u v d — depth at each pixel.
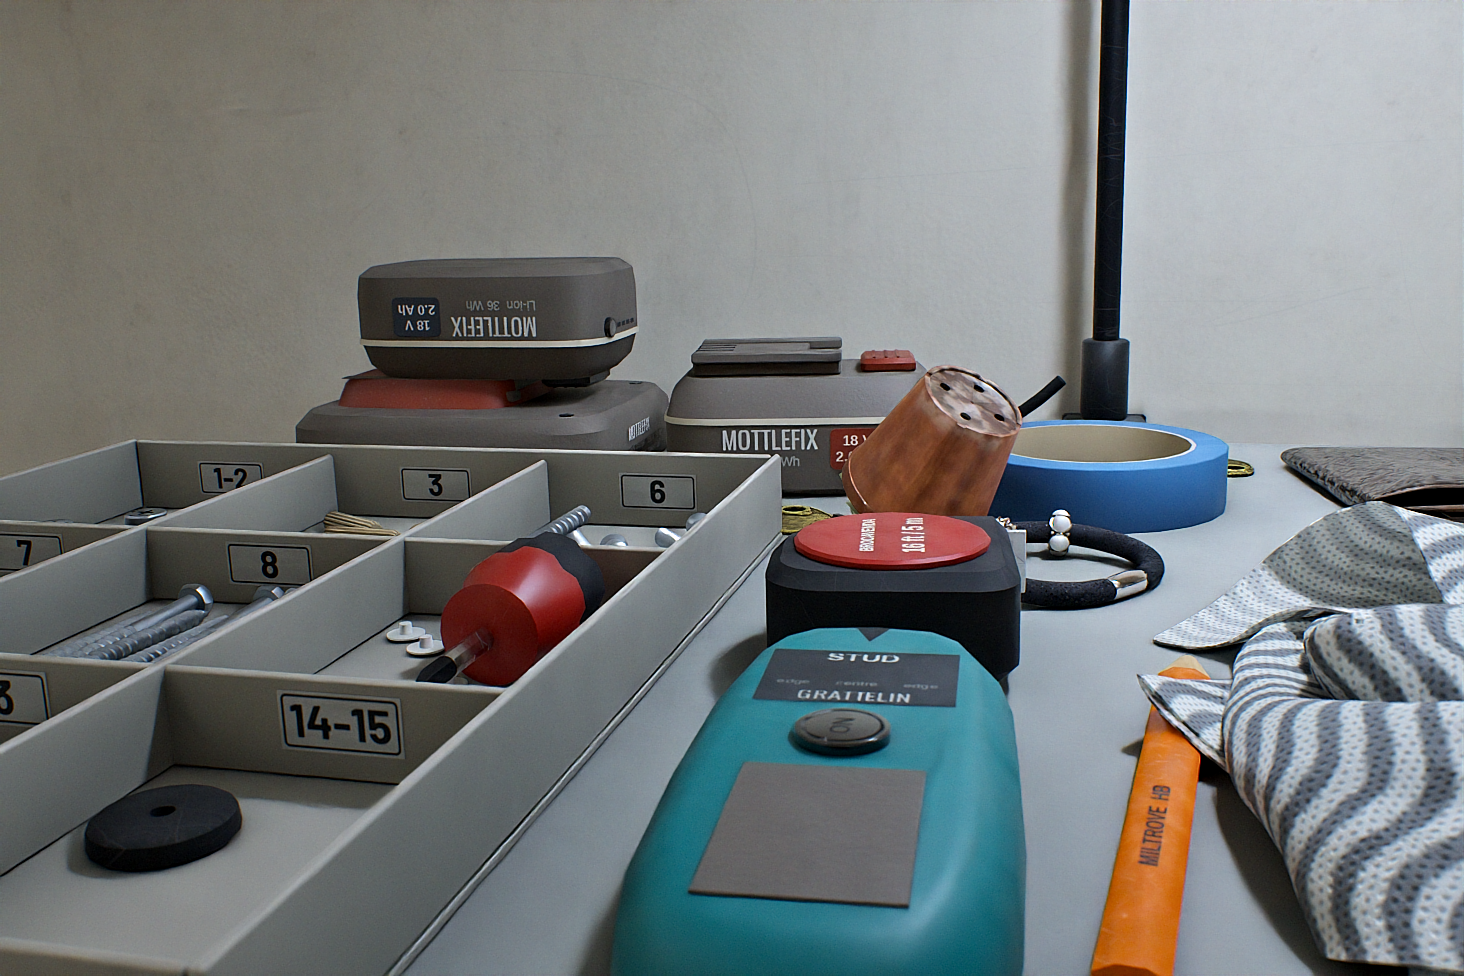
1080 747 0.325
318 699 0.307
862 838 0.218
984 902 0.208
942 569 0.354
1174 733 0.314
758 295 0.735
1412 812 0.237
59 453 0.867
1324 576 0.420
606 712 0.335
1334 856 0.238
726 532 0.438
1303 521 0.520
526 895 0.265
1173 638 0.393
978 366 0.714
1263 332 0.676
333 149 0.778
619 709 0.344
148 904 0.260
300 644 0.370
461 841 0.260
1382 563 0.415
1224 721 0.310
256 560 0.438
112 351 0.842
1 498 0.507
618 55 0.726
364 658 0.391
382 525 0.541
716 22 0.710
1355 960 0.224
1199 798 0.298
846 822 0.224
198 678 0.314
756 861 0.212
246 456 0.564
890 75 0.694
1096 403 0.662
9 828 0.272
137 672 0.318
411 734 0.303
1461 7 0.626
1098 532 0.475
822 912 0.198
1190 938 0.244
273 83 0.778
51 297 0.844
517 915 0.258
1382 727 0.256
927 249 0.708
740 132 0.719
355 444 0.603
